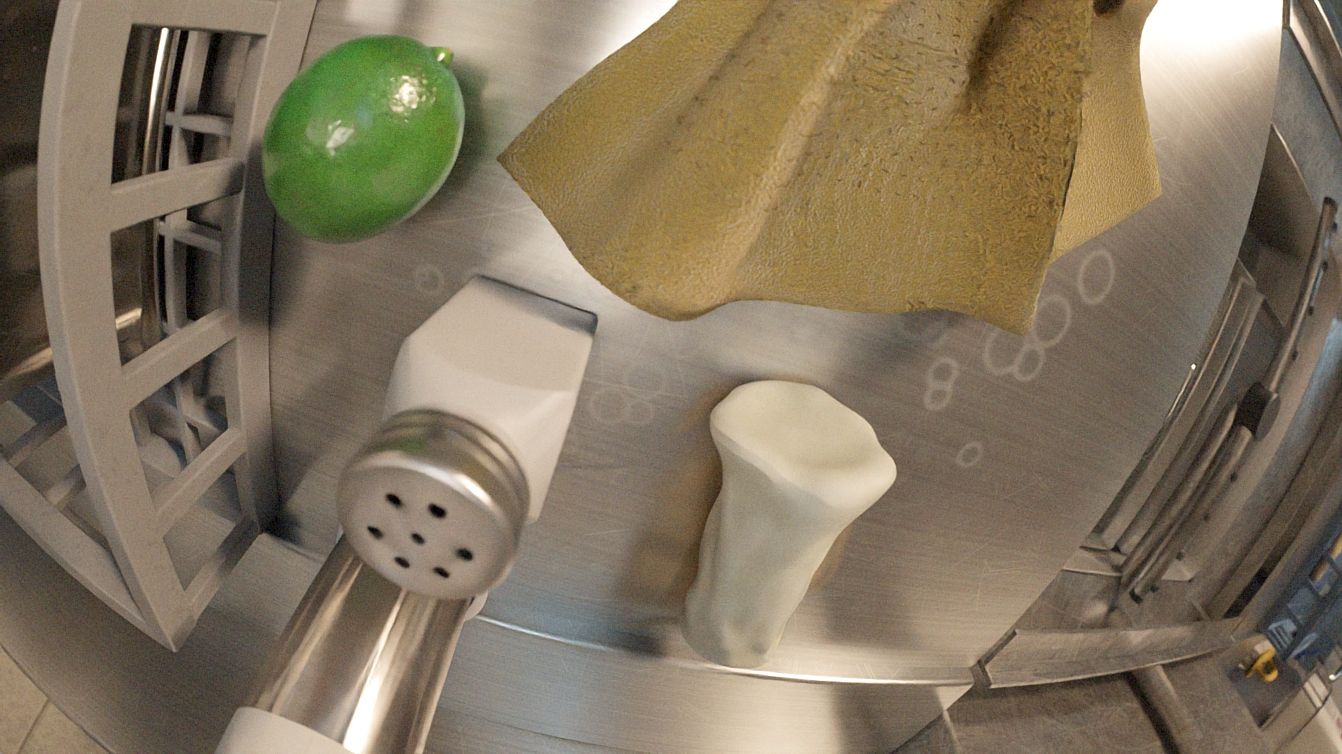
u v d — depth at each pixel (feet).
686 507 0.693
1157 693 0.934
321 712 0.306
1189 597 1.411
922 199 0.517
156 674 0.596
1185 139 0.465
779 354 0.605
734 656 0.620
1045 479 0.694
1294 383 1.080
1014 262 0.480
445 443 0.317
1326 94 0.348
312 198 0.362
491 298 0.517
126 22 0.197
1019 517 0.725
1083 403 0.638
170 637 0.409
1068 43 0.308
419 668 0.411
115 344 0.306
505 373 0.400
